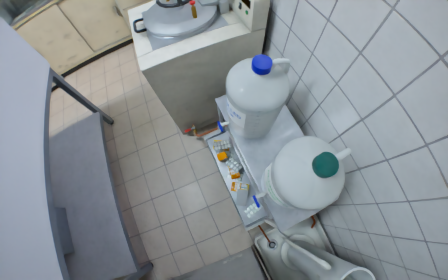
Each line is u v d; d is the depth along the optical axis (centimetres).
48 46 130.7
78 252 92.5
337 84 56.5
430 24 22.8
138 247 115.5
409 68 31.3
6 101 46.8
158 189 129.9
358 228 72.5
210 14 73.1
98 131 121.1
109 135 145.1
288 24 65.2
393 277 54.8
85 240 95.4
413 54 29.0
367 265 72.1
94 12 132.0
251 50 85.0
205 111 119.9
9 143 44.9
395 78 35.8
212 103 114.8
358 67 45.2
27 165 50.6
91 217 100.7
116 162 137.0
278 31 73.7
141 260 112.4
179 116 111.4
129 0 127.3
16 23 95.7
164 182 131.7
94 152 115.7
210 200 127.2
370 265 69.6
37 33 114.5
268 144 79.7
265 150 78.8
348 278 61.8
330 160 40.1
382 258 60.1
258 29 74.0
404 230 46.2
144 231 119.6
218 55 79.4
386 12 30.1
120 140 143.3
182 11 72.4
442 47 22.6
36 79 66.1
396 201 47.5
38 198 50.7
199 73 85.0
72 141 118.8
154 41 73.5
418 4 23.0
